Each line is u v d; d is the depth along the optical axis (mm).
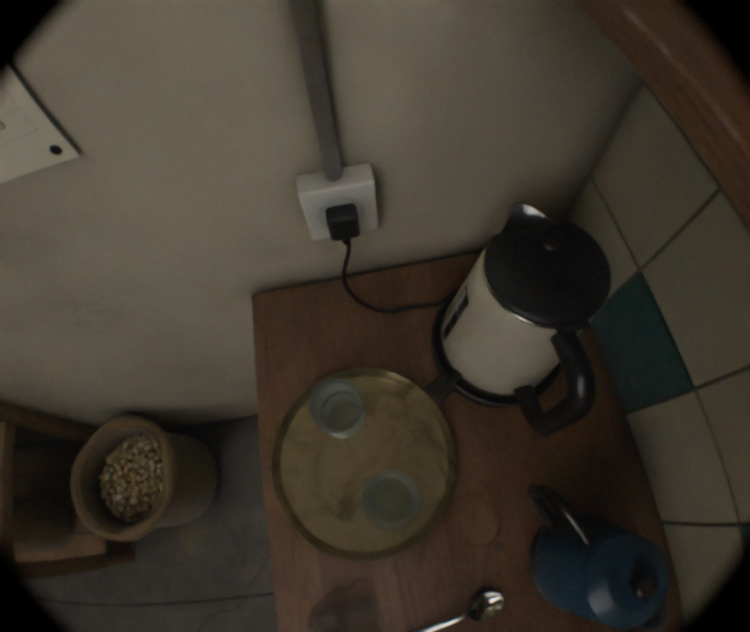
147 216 426
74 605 1156
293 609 426
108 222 420
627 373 477
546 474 473
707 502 355
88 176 357
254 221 471
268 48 287
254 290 618
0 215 367
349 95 340
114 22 240
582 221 518
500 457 485
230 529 1264
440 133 398
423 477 478
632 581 294
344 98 342
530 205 382
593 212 489
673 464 407
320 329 570
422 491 472
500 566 434
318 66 291
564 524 408
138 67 276
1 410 844
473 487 473
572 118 404
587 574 319
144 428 1066
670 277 376
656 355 417
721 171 125
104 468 1088
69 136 312
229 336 759
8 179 324
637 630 388
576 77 355
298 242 525
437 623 413
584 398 318
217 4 249
